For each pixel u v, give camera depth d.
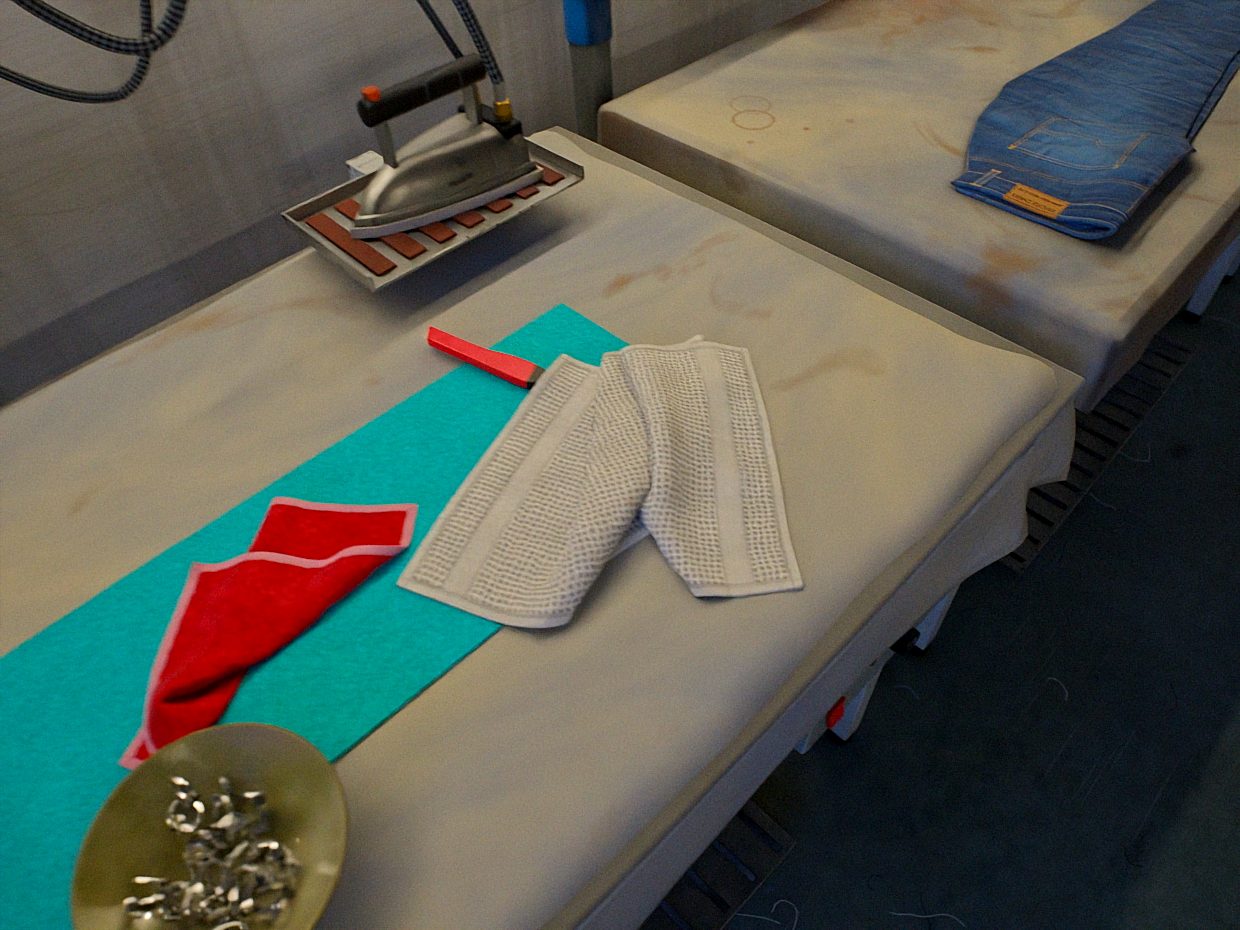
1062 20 1.384
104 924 0.470
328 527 0.709
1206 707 1.433
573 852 0.522
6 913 0.511
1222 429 1.870
